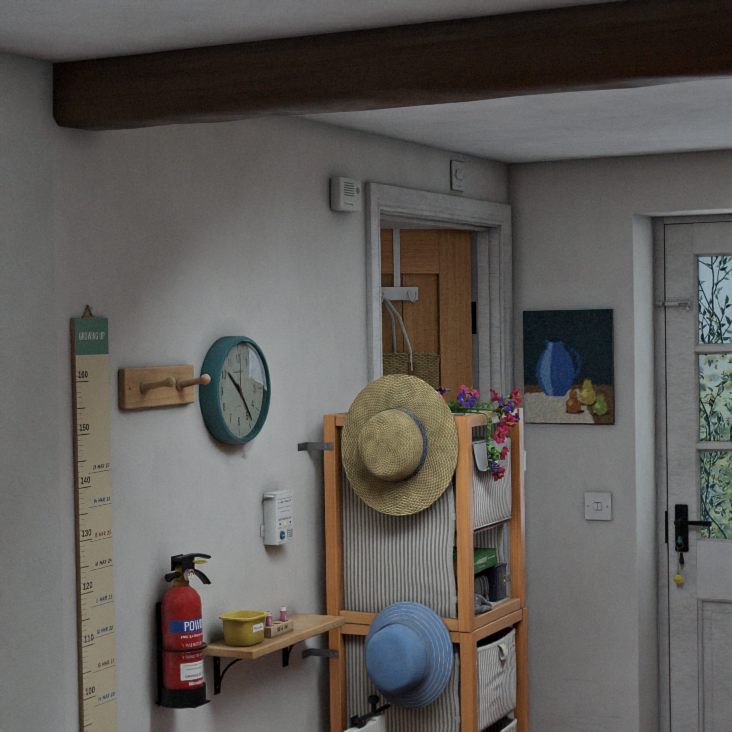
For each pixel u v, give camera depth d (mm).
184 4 2436
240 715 3550
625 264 4849
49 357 2945
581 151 4665
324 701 3904
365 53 2666
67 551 2992
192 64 2817
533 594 5018
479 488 3733
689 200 4755
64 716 2982
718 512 4994
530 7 2507
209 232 3439
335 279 3962
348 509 3809
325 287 3915
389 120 3872
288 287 3749
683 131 4211
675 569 5042
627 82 2544
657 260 5033
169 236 3301
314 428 3862
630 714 4891
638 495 4877
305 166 3825
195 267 3389
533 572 5016
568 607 4968
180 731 3333
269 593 3666
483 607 3745
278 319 3706
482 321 4951
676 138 4372
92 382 3045
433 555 3714
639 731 4882
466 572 3650
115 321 3130
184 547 3348
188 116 2866
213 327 3453
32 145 2902
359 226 4081
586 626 4944
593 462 4916
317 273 3878
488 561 3851
